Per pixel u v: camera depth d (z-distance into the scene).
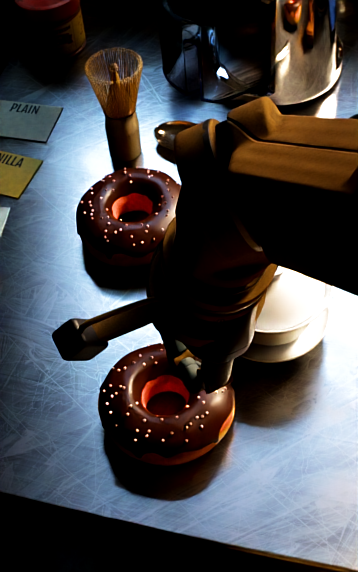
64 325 0.499
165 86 0.990
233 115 0.395
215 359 0.528
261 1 0.862
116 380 0.721
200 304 0.474
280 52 0.897
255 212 0.349
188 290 0.473
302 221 0.312
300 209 0.308
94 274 0.840
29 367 0.785
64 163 0.929
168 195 0.835
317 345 0.777
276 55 0.899
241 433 0.733
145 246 0.813
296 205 0.309
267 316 0.717
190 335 0.510
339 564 0.660
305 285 0.727
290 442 0.724
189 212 0.434
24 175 0.920
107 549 1.415
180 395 0.758
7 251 0.864
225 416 0.706
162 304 0.517
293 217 0.317
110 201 0.844
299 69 0.916
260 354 0.756
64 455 0.732
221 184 0.385
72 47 1.021
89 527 0.721
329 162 0.309
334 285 0.318
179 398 0.756
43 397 0.766
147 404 0.755
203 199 0.388
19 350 0.796
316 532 0.677
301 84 0.931
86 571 1.395
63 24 0.992
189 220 0.437
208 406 0.702
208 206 0.388
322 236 0.303
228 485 0.706
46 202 0.899
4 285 0.840
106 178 0.858
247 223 0.392
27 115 0.975
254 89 0.936
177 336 0.516
